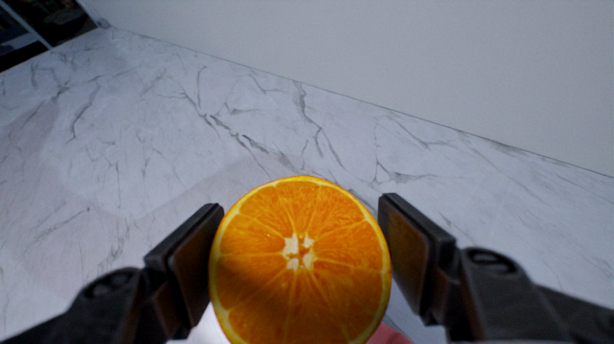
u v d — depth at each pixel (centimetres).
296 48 42.8
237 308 6.8
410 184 32.4
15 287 29.2
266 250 7.7
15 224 34.9
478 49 27.4
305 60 43.9
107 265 29.7
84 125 48.2
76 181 39.0
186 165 38.7
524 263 25.2
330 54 39.7
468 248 5.3
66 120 49.9
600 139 27.6
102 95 54.5
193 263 6.5
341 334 6.7
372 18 31.3
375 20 31.3
